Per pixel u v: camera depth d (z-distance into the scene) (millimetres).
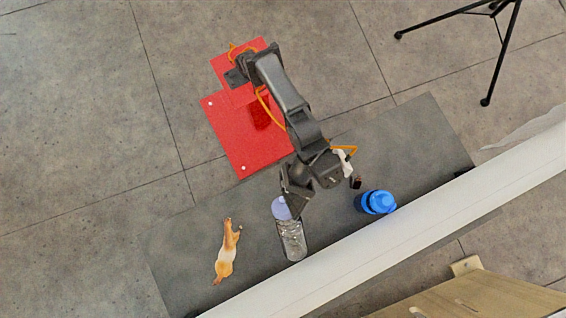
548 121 1201
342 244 908
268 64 690
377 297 1573
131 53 1779
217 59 1143
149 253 1012
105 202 1623
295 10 1858
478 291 1340
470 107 1774
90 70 1754
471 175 955
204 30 1818
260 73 694
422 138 1109
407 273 1598
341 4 1873
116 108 1717
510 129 1756
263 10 1852
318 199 1059
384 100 1768
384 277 1018
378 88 1780
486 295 1282
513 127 1759
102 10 1824
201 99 1740
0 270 1548
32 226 1591
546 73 1826
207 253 1017
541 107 1786
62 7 1820
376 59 1813
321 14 1857
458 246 1630
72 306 1527
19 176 1636
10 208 1604
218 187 1653
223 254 902
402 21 1863
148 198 1633
